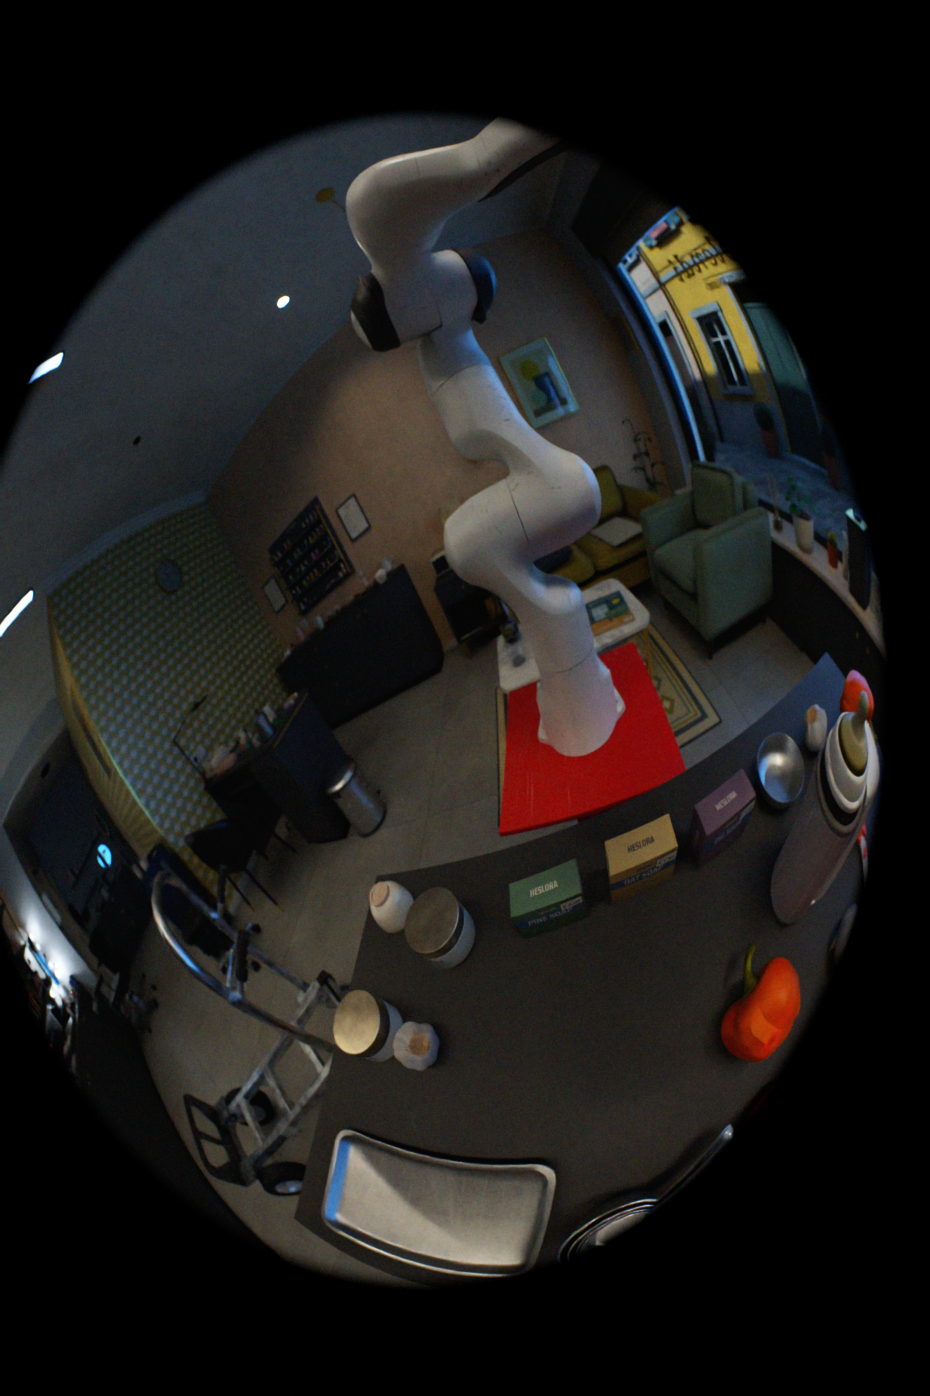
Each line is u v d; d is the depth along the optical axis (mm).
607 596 1325
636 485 1961
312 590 3029
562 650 431
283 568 2956
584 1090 130
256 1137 390
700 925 161
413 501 2488
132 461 1152
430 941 292
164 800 1737
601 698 466
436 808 1726
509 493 360
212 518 2744
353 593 2966
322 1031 1001
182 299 443
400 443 2254
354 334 1765
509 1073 182
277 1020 521
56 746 1689
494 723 1948
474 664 2633
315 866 1939
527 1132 123
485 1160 113
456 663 2842
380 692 3064
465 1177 100
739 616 888
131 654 1680
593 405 1745
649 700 465
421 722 2479
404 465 2345
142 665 1777
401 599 2580
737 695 882
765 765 178
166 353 693
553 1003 215
